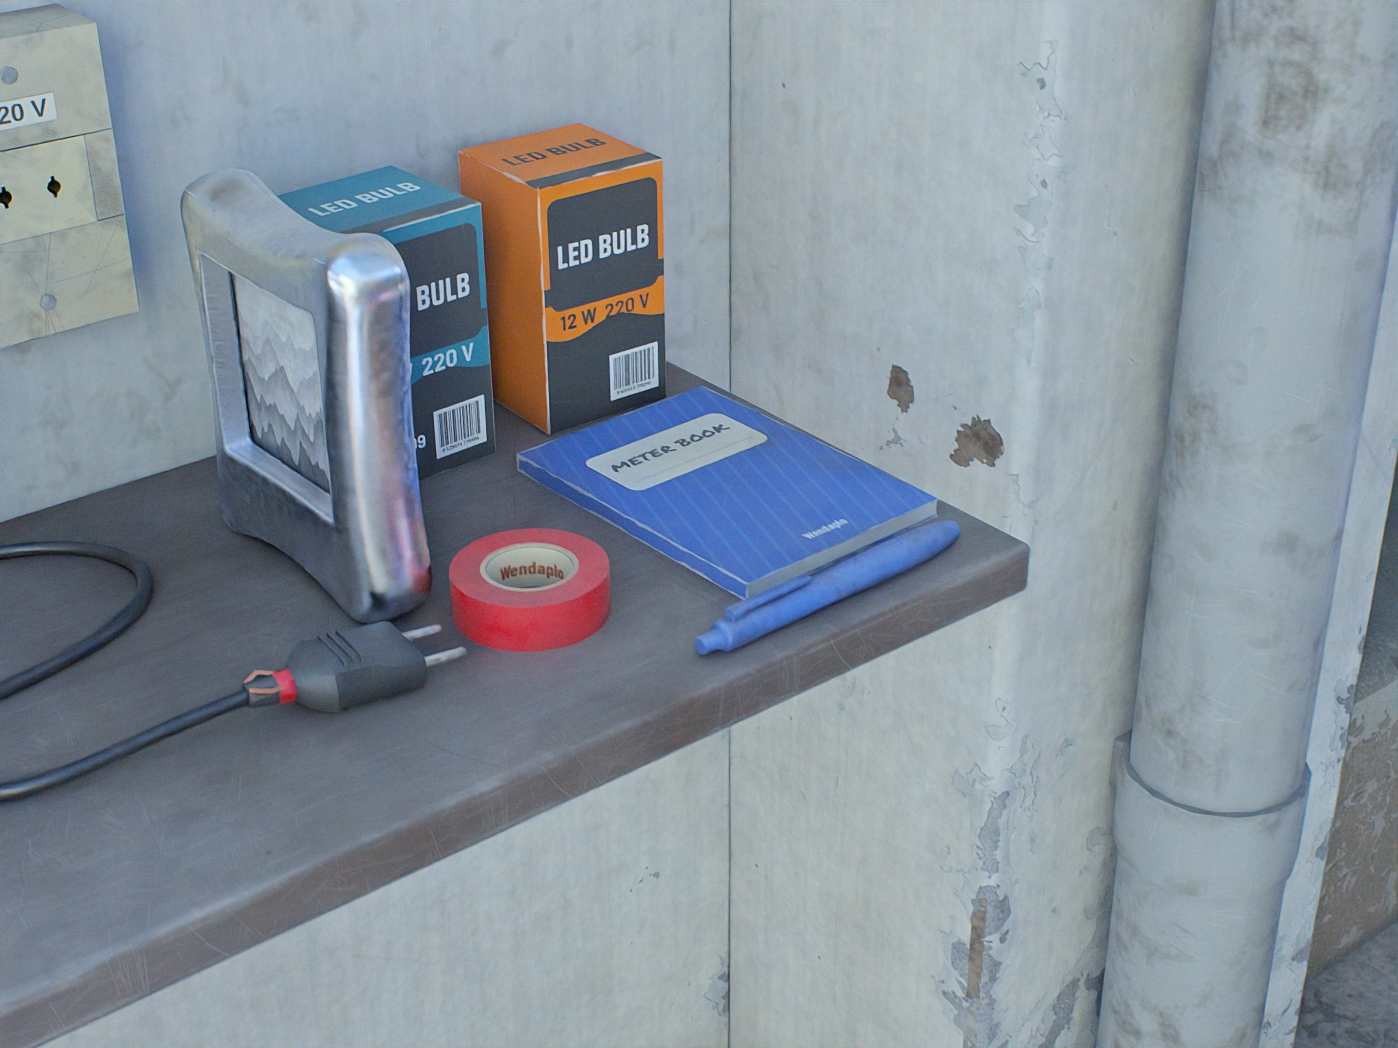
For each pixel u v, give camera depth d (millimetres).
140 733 684
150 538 826
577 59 940
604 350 906
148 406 866
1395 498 1917
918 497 835
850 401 1009
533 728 704
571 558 770
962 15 869
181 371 870
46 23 750
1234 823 989
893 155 930
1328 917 1753
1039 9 835
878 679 1061
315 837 651
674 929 1223
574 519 838
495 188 879
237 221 744
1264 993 1072
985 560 806
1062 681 1014
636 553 812
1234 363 886
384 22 869
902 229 940
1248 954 1040
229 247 743
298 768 685
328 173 879
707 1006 1273
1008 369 914
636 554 812
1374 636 1702
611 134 968
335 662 707
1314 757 1216
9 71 738
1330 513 922
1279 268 859
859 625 767
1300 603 940
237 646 753
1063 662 1008
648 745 717
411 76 887
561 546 779
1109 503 982
